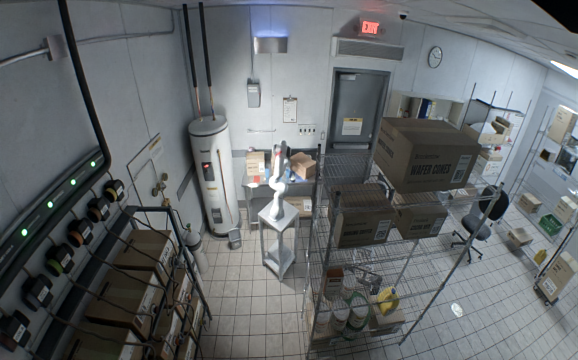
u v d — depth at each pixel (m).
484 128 2.860
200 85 2.656
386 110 3.037
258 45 2.422
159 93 1.914
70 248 0.795
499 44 2.438
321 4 2.184
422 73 2.786
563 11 0.476
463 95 2.978
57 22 0.763
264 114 2.933
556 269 1.859
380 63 2.698
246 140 3.099
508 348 1.728
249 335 2.091
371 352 1.950
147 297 1.075
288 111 2.905
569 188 2.438
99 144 1.079
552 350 1.516
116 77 1.289
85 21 0.957
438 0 1.183
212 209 2.824
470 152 0.889
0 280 0.453
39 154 0.728
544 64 2.522
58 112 0.833
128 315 0.938
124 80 1.380
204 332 2.076
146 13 1.596
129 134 1.467
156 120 1.873
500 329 1.915
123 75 1.365
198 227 2.980
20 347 0.499
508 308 2.089
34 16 0.620
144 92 1.656
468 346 1.856
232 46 2.471
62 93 0.851
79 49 0.939
